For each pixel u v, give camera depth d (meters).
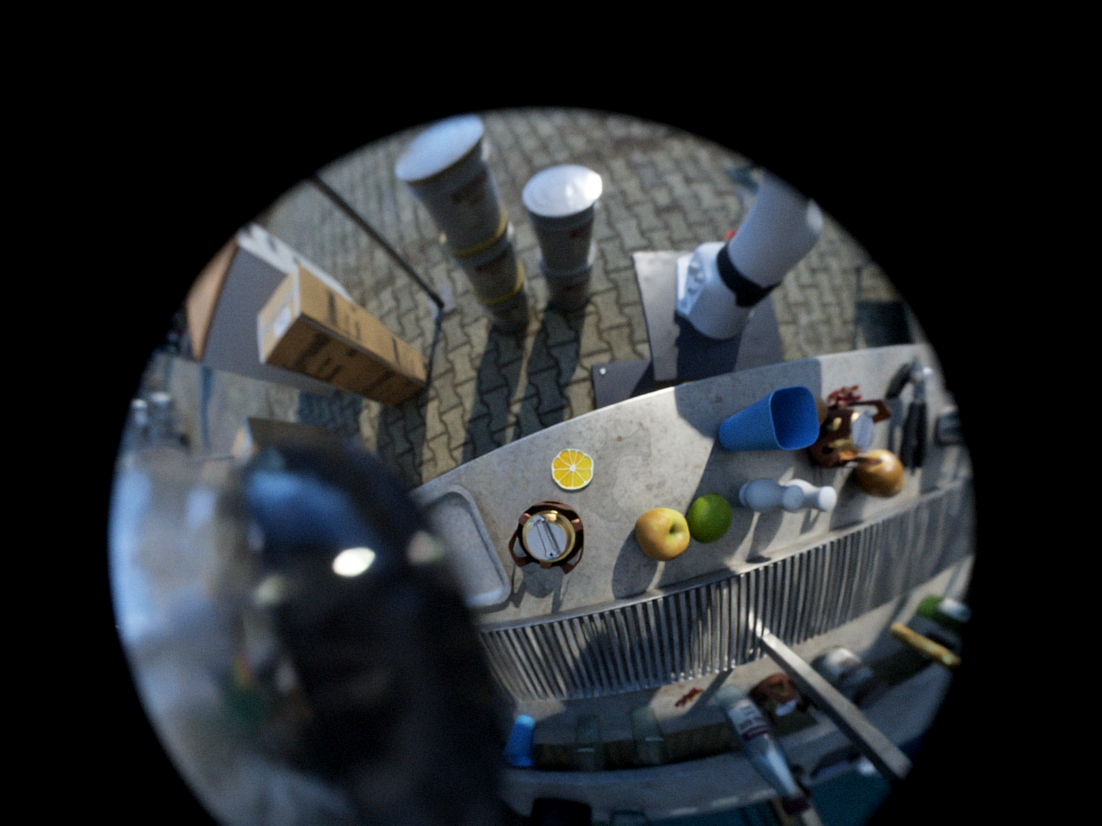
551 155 0.478
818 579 0.224
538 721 0.442
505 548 0.329
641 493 0.273
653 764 1.581
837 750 0.245
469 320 0.874
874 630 0.237
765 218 0.099
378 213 0.677
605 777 0.382
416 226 0.710
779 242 0.111
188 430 1.819
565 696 0.362
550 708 0.419
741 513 0.252
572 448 0.273
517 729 0.400
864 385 0.155
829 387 0.174
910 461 0.155
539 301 0.801
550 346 0.865
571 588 0.328
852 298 0.429
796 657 0.205
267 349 0.394
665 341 0.339
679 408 0.234
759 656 0.278
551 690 0.397
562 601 0.337
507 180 0.568
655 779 0.340
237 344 0.466
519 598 0.350
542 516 0.248
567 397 0.924
